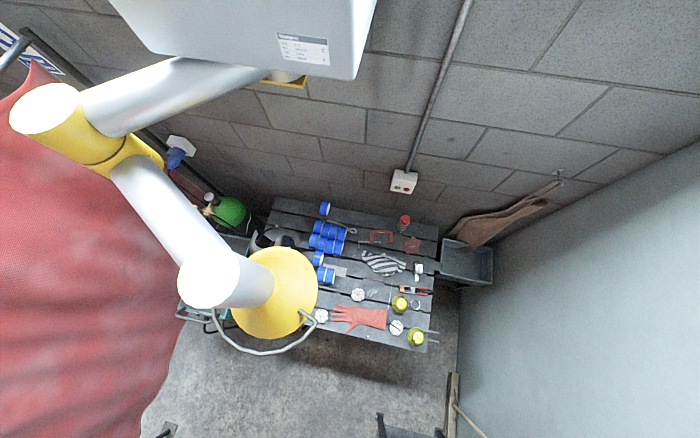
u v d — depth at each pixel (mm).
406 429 2055
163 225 540
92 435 1442
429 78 782
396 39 693
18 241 969
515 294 1561
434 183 1353
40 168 1009
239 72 573
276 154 1421
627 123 782
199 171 1905
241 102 1072
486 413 1624
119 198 1320
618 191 1018
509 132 915
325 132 1142
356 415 2093
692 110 703
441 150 1088
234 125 1242
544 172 1080
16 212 969
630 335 872
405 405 2113
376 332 1541
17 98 872
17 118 480
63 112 483
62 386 1223
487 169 1144
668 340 765
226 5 400
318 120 1075
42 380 1146
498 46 655
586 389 992
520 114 834
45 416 1160
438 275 1825
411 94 851
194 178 2072
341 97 929
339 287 1638
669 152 850
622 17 548
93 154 547
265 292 642
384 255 1702
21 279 978
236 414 2108
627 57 617
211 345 2294
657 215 861
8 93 1418
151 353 1746
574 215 1219
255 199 2245
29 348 1078
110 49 949
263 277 618
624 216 974
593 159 951
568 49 628
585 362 1018
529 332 1373
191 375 2213
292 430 2064
